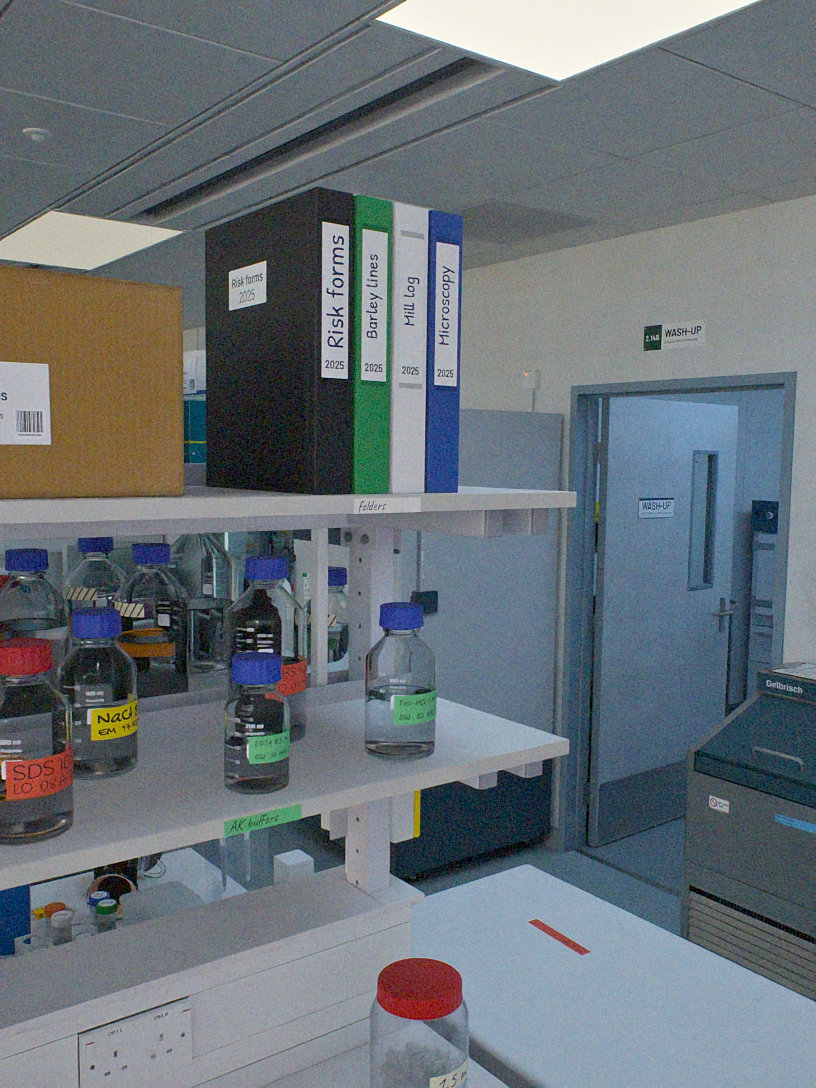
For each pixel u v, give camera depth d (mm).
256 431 1142
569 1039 1594
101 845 908
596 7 2031
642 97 2528
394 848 4036
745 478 6770
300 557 4514
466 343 4918
